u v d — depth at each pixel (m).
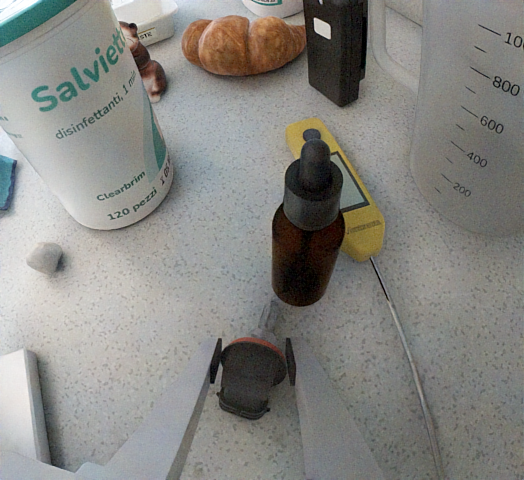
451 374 0.089
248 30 0.267
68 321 0.217
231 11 0.387
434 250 0.127
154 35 0.403
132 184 0.220
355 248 0.146
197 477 0.122
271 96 0.263
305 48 0.280
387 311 0.126
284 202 0.120
